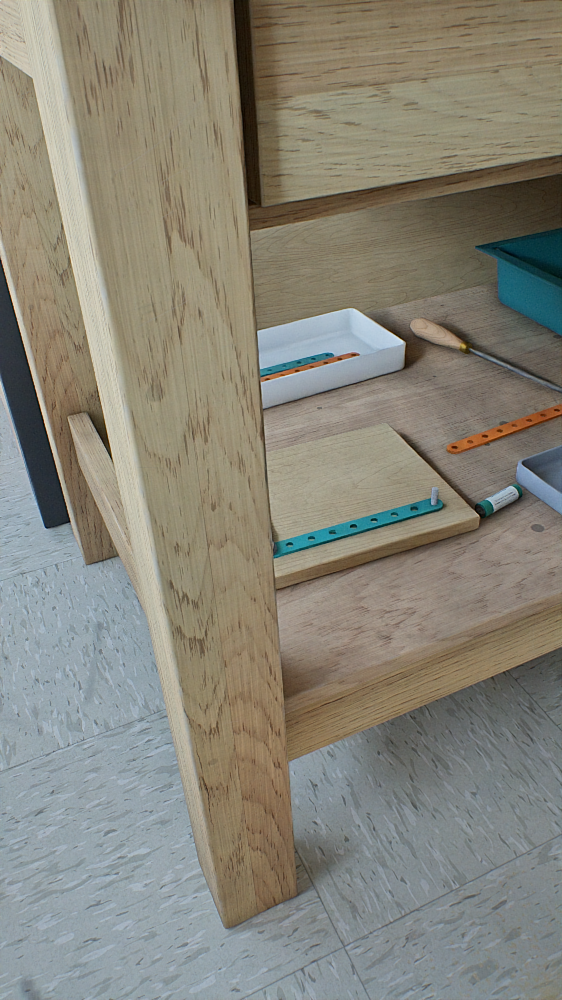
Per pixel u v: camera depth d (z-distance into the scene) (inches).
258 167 13.39
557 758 30.98
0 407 56.30
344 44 12.85
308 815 29.48
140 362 13.87
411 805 29.62
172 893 27.32
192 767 20.86
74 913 26.90
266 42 12.33
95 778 31.19
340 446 31.11
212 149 12.43
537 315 40.52
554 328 39.65
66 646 37.07
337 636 23.66
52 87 11.73
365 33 12.89
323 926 26.19
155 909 26.89
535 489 28.65
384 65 13.31
